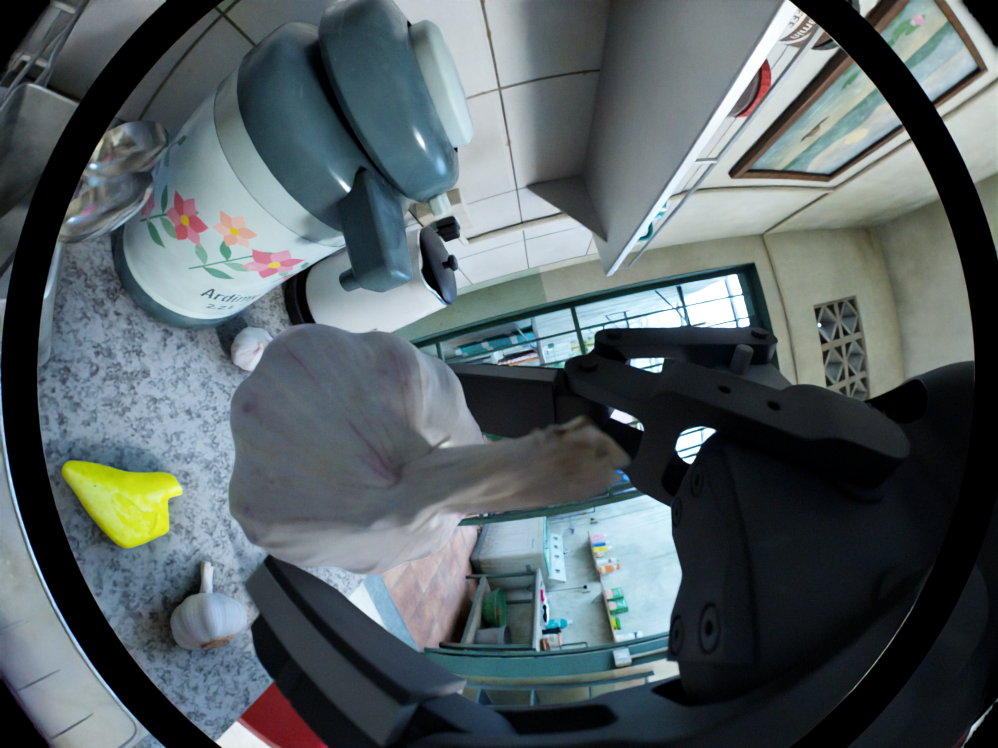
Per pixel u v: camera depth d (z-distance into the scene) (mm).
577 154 333
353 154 97
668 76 114
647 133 175
